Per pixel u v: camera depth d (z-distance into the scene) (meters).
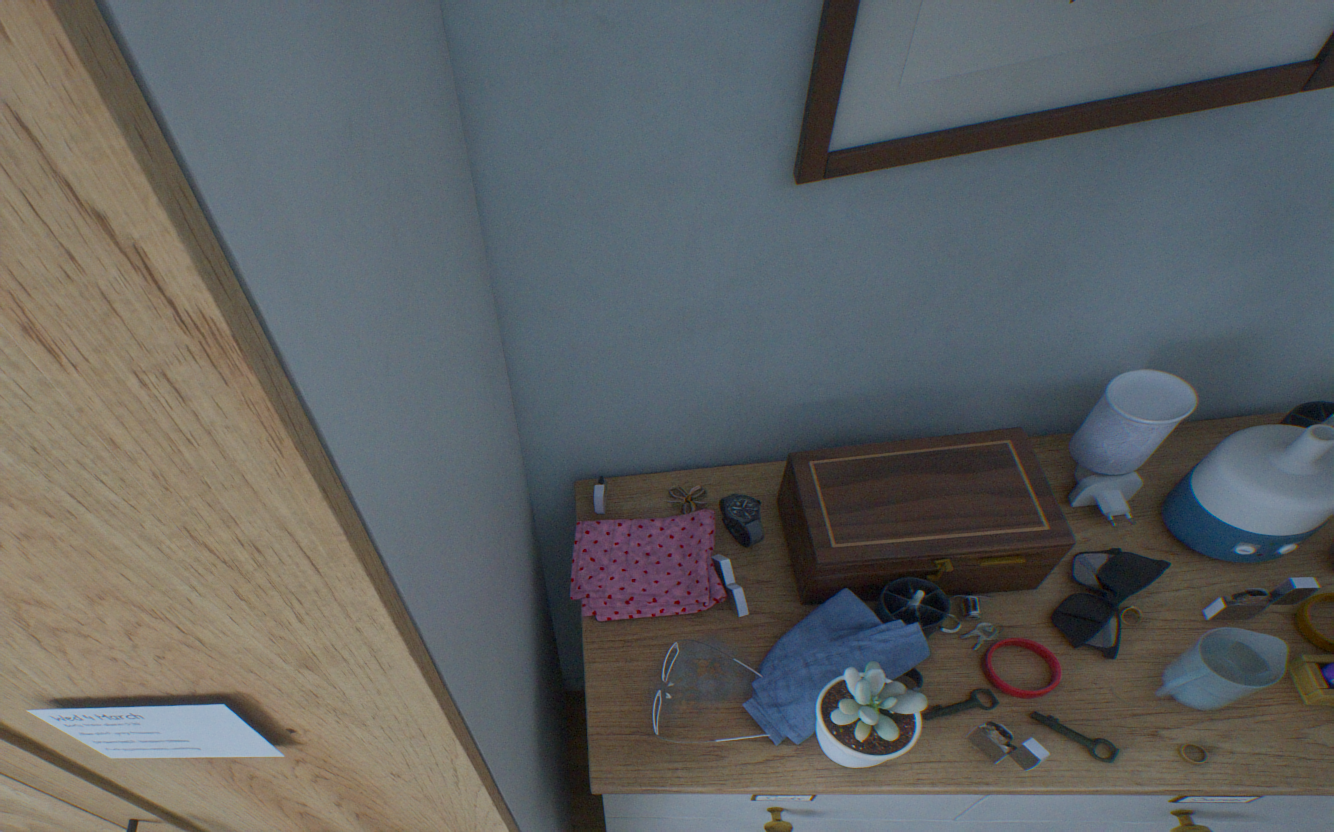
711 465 1.173
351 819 0.785
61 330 0.233
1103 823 0.970
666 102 0.730
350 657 0.423
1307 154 0.729
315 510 0.305
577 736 1.864
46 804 0.788
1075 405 1.018
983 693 0.898
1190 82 0.675
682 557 1.062
